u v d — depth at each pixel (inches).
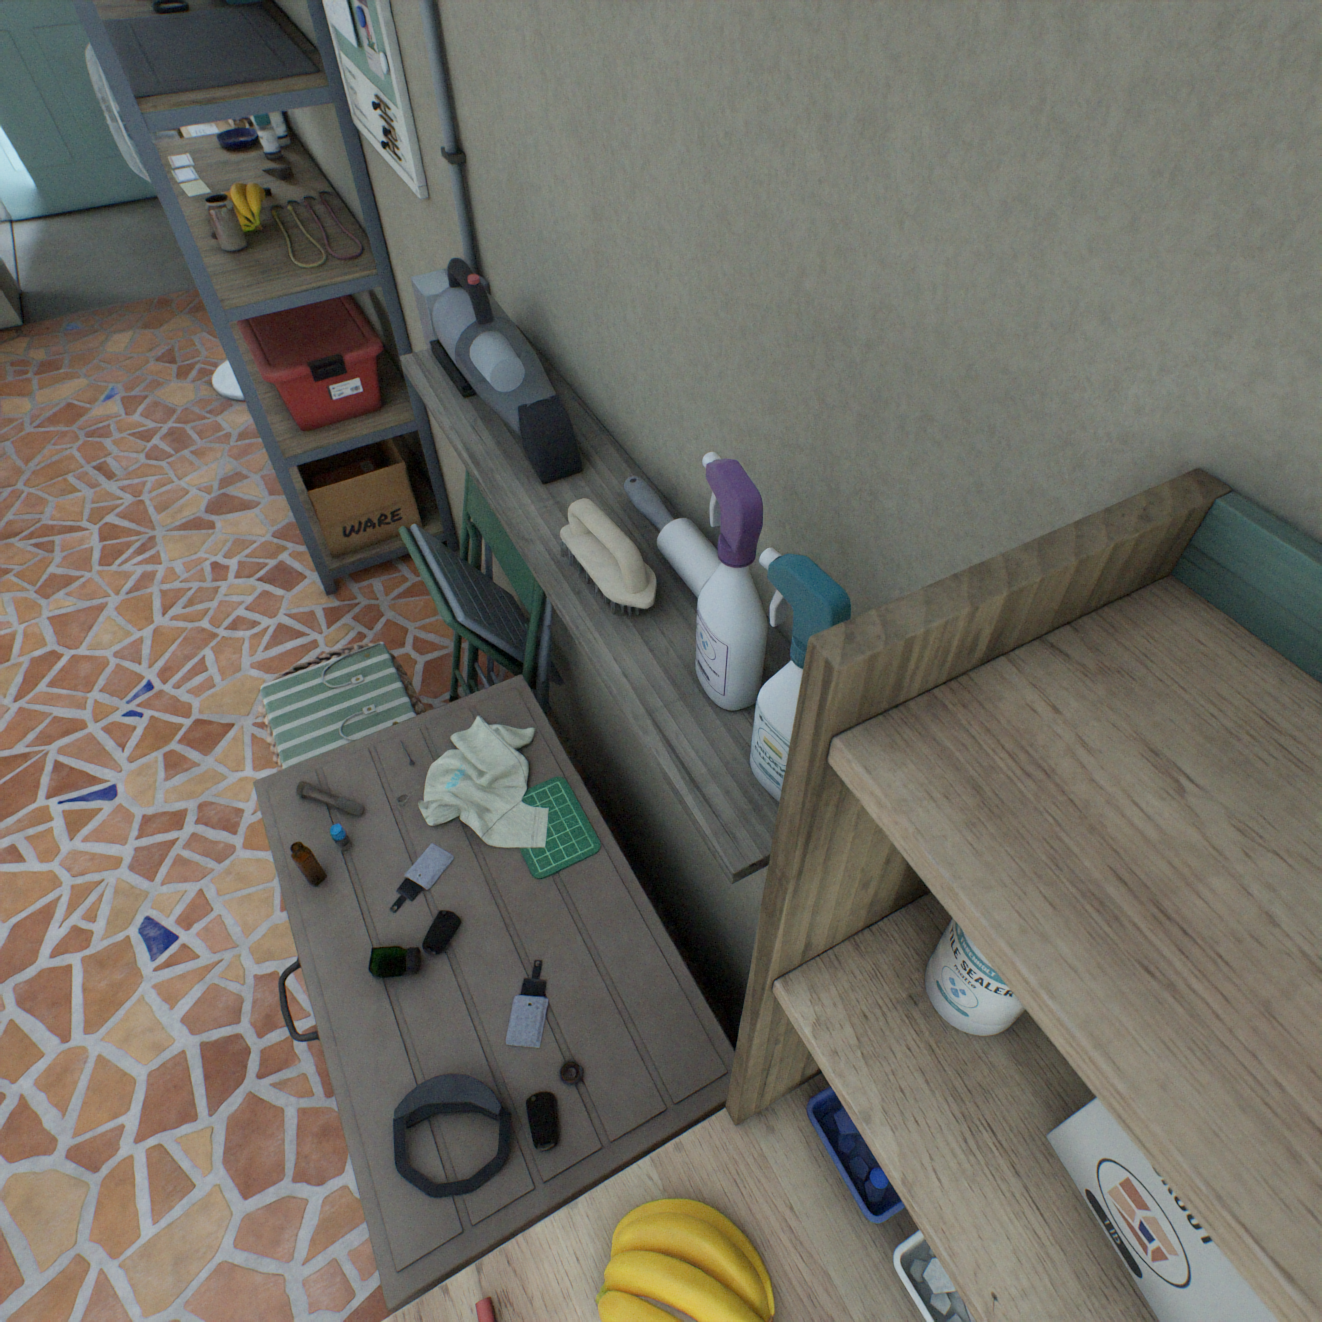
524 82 40.86
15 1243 64.35
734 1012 71.30
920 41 20.03
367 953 55.60
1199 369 16.95
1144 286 17.33
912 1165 21.38
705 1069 50.70
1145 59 15.85
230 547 115.10
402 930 56.60
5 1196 66.26
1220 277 16.00
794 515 33.02
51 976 77.17
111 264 171.27
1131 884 13.65
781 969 24.17
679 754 33.41
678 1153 36.11
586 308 44.18
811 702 15.40
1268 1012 12.35
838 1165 34.66
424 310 58.08
